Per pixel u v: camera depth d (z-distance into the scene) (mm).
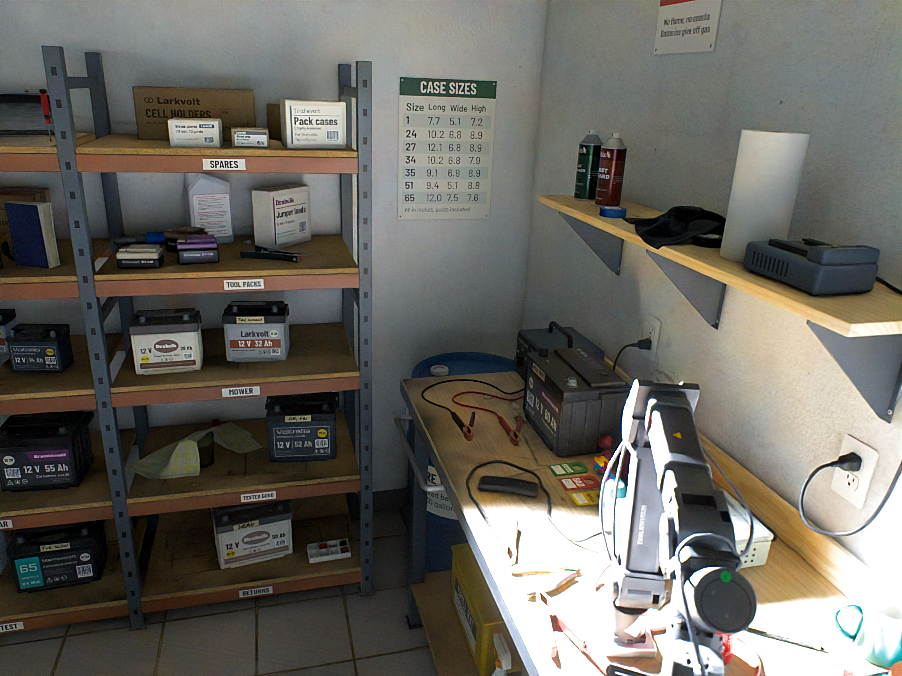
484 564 1307
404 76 2366
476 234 2633
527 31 2420
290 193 2226
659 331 1815
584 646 1082
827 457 1286
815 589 1250
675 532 756
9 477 2112
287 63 2258
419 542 2211
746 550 738
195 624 2303
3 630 2155
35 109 2036
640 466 997
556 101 2373
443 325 2730
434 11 2319
